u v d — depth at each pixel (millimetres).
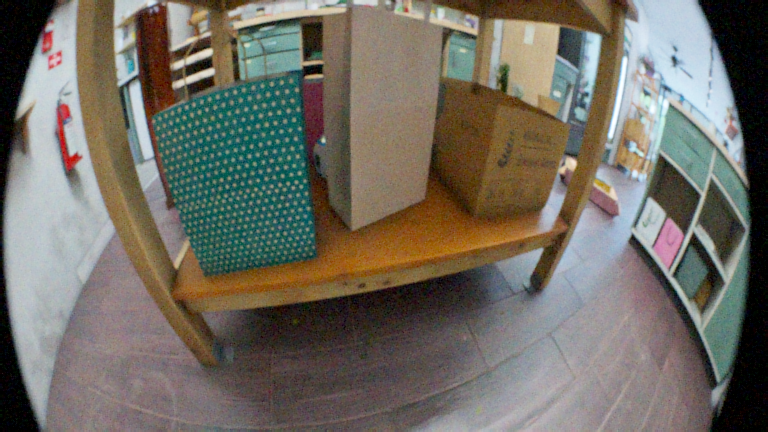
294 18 1496
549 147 474
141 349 422
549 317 607
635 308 564
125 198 210
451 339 579
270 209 340
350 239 460
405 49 363
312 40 2058
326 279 394
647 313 525
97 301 459
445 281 728
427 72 408
